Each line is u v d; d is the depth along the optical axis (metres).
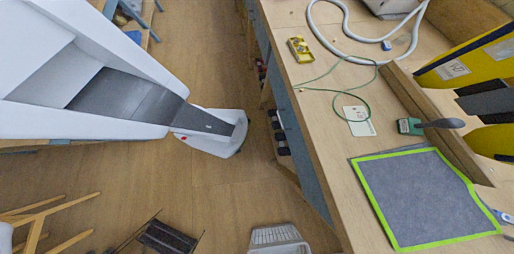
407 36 0.328
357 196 0.196
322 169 0.213
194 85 1.305
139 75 0.168
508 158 0.169
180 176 0.988
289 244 0.668
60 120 0.100
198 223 0.877
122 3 1.102
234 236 0.849
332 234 0.850
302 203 0.917
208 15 1.734
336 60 0.299
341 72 0.286
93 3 0.824
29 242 0.633
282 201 0.922
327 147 0.224
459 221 0.178
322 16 0.361
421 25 0.344
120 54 0.126
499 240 0.176
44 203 0.844
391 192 0.192
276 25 0.347
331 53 0.308
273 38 0.334
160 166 1.016
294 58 0.302
